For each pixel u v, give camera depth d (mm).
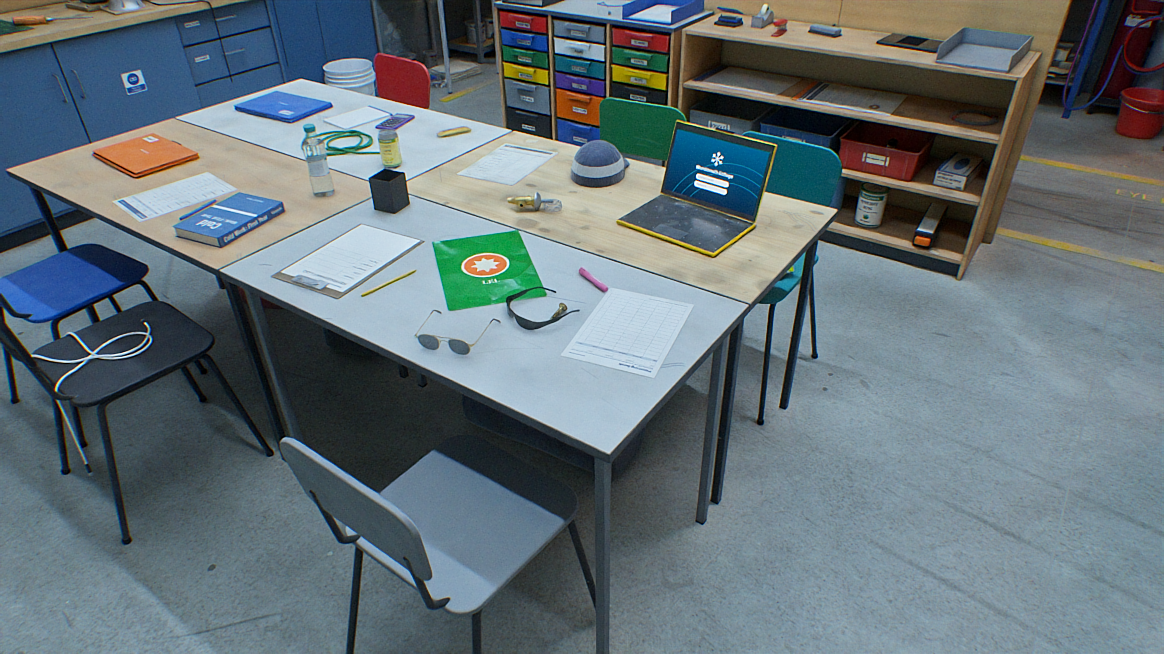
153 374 2048
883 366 2748
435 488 1682
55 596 1995
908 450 2390
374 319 1740
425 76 3306
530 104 4139
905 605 1930
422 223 2140
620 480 2304
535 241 2040
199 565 2069
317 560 2077
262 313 2024
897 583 1985
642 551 2084
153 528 2180
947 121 3061
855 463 2347
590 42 4015
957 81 3222
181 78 3950
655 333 1673
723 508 2206
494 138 2682
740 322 1853
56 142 3568
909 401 2585
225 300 3195
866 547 2082
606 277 1877
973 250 3298
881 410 2549
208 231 2050
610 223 2120
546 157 2523
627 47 3775
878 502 2215
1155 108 4391
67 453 2442
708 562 2050
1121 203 3815
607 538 1573
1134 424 2472
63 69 3497
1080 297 3105
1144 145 4443
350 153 2587
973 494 2235
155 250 3572
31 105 3438
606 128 2921
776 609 1927
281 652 1851
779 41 3208
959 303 3083
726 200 2111
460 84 5649
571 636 1874
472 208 2215
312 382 2726
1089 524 2135
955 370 2721
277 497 2270
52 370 2064
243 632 1898
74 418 2426
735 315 1729
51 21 3534
